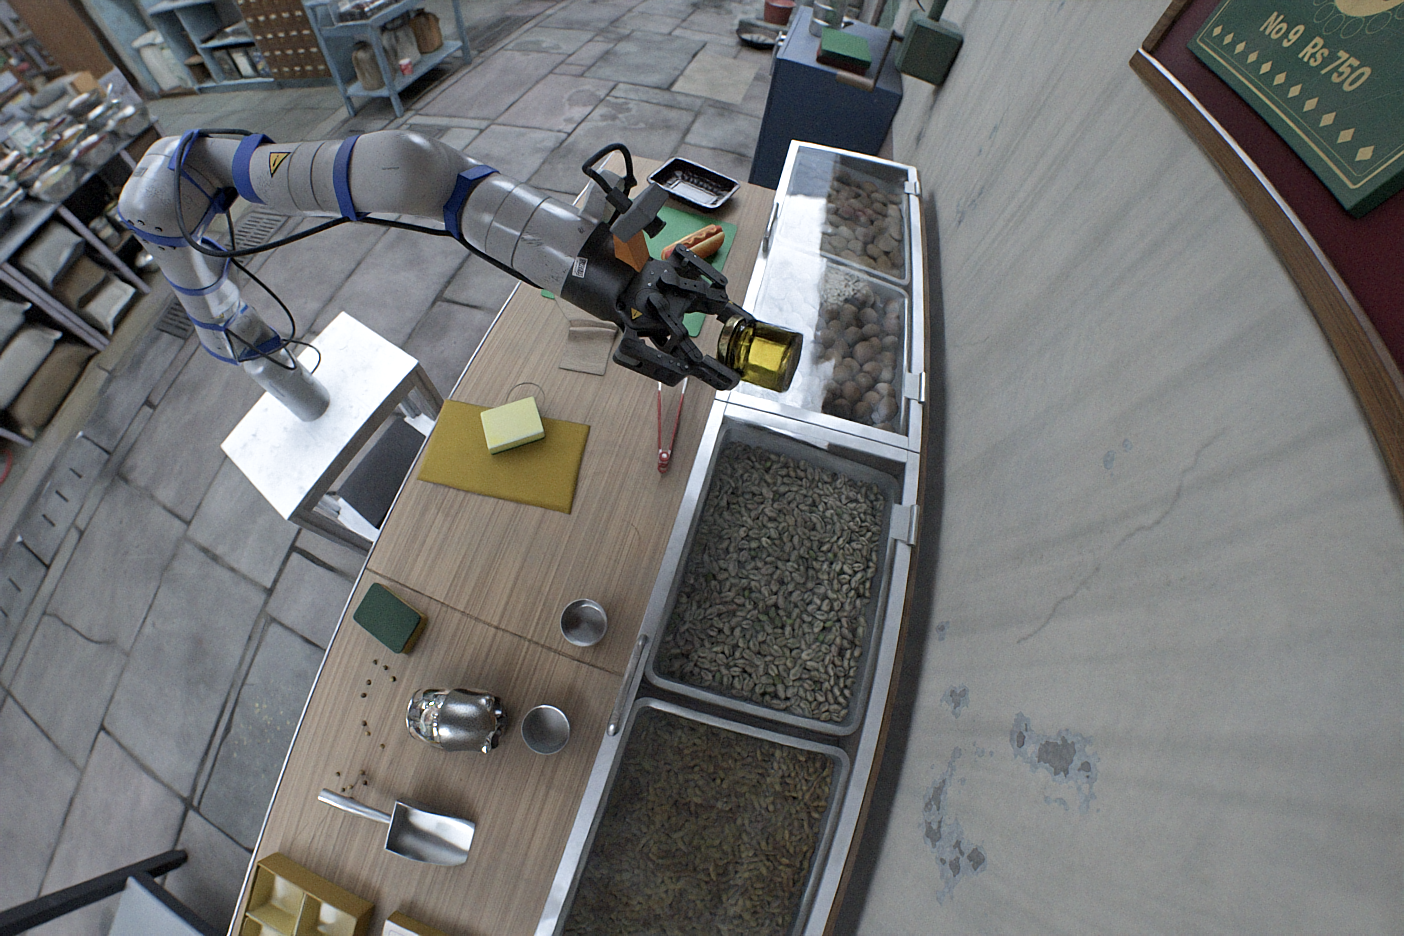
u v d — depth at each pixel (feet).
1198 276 0.745
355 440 2.996
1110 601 0.848
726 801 1.443
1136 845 0.545
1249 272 0.609
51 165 4.004
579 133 7.915
